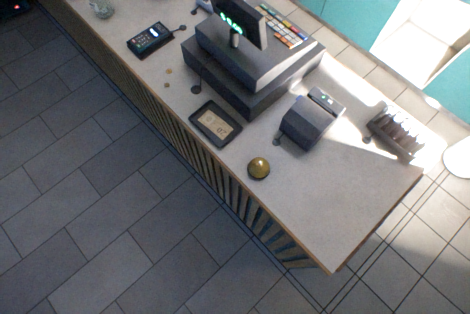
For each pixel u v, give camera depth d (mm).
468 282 1766
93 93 2242
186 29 1284
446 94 2016
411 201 1945
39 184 1970
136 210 1909
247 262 1794
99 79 2291
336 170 1044
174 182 1981
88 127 2133
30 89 2254
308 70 1163
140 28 1285
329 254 937
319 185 1023
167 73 1196
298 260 1256
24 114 2171
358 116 1127
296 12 2570
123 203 1925
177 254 1809
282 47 1046
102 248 1819
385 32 2151
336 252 940
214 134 1090
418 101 2237
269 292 1734
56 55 2378
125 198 1938
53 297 1714
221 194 1729
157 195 1947
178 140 1617
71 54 2383
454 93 1971
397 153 1070
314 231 964
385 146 1080
